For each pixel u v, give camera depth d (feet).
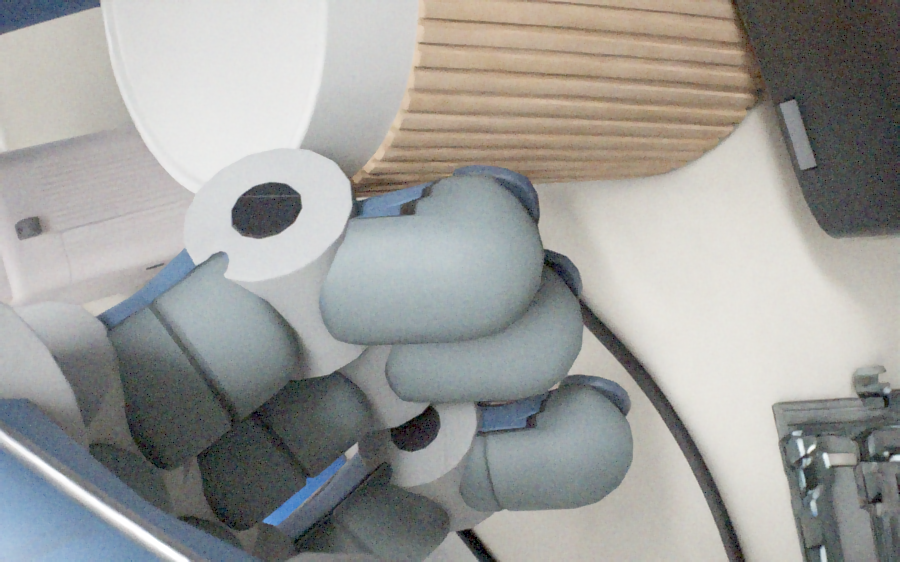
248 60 0.522
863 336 0.697
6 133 1.765
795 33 0.519
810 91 0.526
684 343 0.815
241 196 0.467
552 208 0.878
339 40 0.469
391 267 0.447
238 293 0.441
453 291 0.447
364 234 0.450
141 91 0.614
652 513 0.886
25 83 1.644
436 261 0.444
